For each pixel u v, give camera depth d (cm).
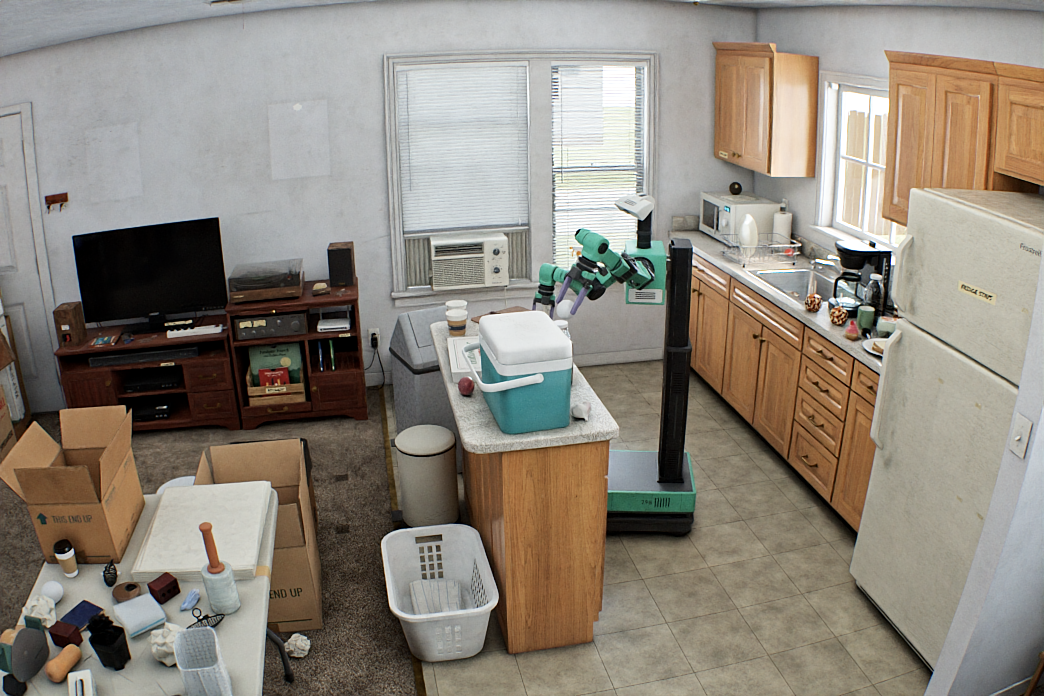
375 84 456.1
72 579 202.5
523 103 481.1
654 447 439.6
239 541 221.5
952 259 233.3
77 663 169.6
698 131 506.8
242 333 445.4
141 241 435.2
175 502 240.1
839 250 361.7
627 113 495.3
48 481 197.4
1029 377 187.9
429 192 489.6
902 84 306.8
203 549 216.7
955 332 235.6
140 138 435.2
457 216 498.3
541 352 248.4
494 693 267.2
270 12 426.3
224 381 449.2
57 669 160.2
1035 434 186.3
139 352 439.5
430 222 496.6
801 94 428.3
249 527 228.7
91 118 422.8
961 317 231.8
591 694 265.9
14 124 410.4
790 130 435.0
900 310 265.7
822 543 346.0
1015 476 194.9
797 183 470.2
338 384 463.4
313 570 297.6
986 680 226.2
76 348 425.4
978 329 223.7
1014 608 213.8
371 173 475.3
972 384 228.6
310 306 445.4
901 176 319.1
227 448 315.9
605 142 500.0
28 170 421.4
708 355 486.6
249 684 170.8
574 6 461.9
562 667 279.8
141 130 433.6
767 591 316.3
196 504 239.6
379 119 464.4
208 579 190.0
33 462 214.3
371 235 489.1
